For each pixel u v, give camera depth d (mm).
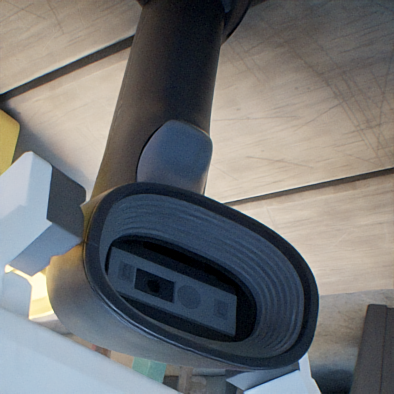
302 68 272
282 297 162
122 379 113
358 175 340
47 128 350
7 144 331
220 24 223
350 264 415
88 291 139
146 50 213
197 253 163
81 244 139
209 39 216
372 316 1799
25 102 333
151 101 199
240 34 263
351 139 307
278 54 268
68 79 312
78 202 138
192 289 166
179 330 152
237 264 163
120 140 199
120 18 267
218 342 155
